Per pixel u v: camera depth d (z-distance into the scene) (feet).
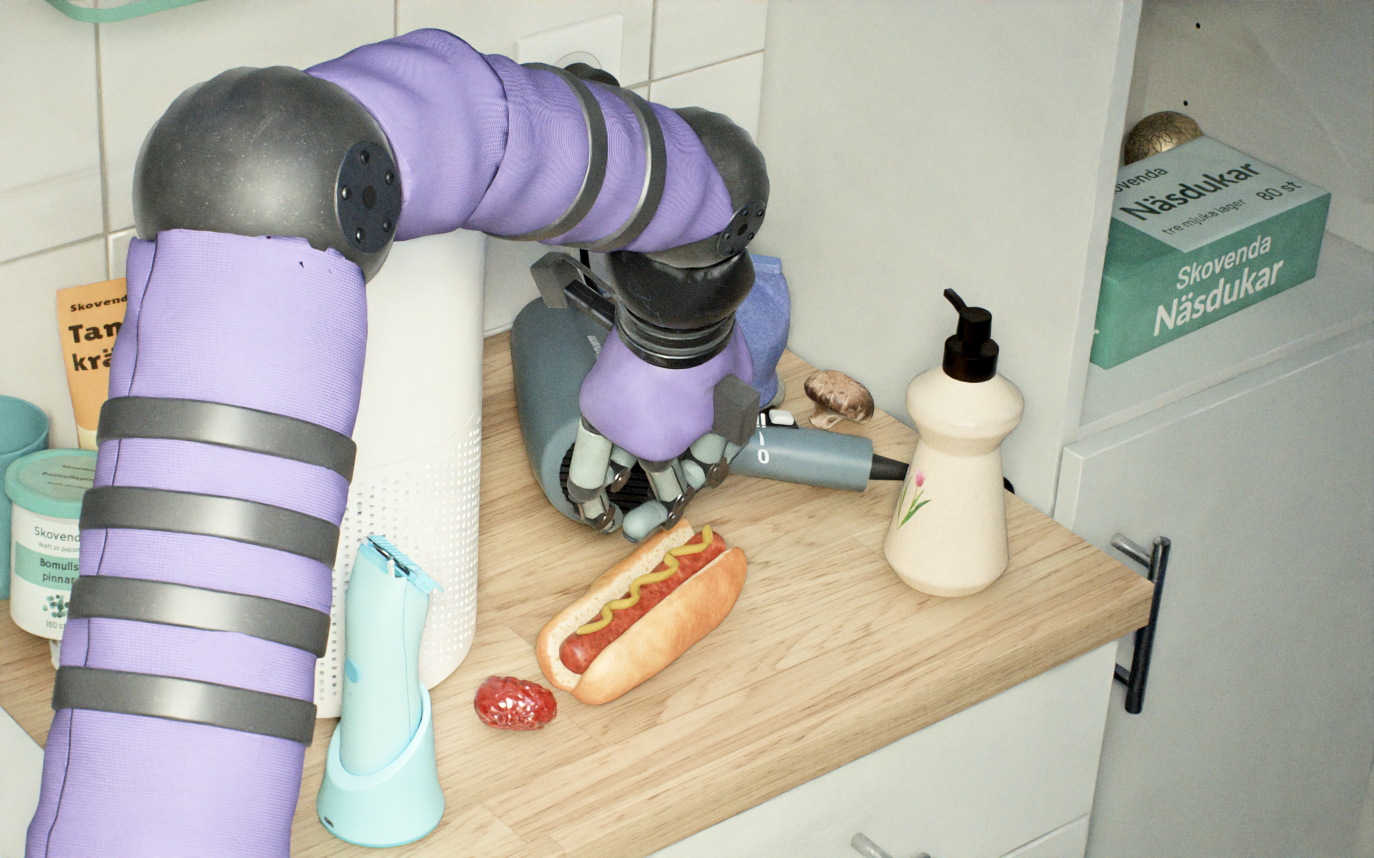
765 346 6.235
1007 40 6.093
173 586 3.476
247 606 3.493
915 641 5.664
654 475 5.034
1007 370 6.389
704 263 4.643
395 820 5.036
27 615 5.397
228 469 3.511
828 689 5.516
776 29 6.663
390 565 4.887
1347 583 7.237
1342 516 7.080
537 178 4.078
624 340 4.876
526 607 5.684
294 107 3.598
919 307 6.556
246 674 3.491
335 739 5.085
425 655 5.377
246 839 3.481
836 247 6.722
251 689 3.497
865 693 5.512
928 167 6.398
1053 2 5.958
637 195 4.306
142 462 3.522
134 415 3.538
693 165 4.430
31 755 5.095
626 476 5.226
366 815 5.027
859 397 6.236
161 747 3.448
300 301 3.568
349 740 5.008
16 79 5.514
